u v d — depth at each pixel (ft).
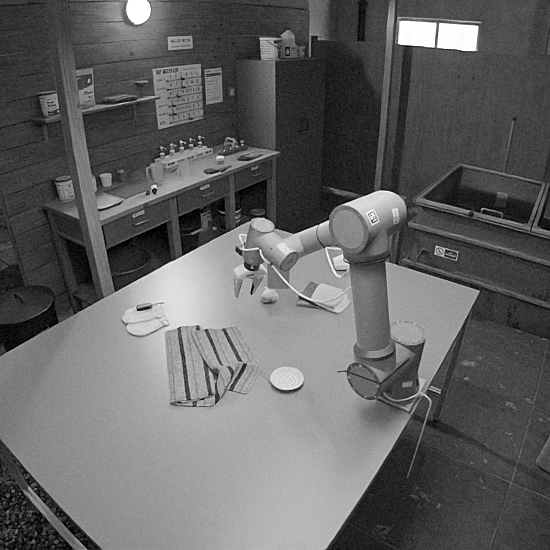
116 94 9.489
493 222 9.023
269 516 3.243
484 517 5.778
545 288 8.959
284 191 13.874
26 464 3.547
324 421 4.107
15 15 7.005
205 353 4.852
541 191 10.738
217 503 3.338
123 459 3.679
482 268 9.691
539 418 7.374
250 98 12.514
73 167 5.937
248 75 12.203
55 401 4.247
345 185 17.467
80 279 10.273
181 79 10.798
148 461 3.675
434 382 8.337
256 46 12.783
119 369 4.709
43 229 9.049
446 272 10.183
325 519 3.215
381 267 3.471
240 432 3.991
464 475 6.454
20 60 7.416
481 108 13.184
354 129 16.180
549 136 12.271
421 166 15.279
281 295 6.030
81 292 9.859
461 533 5.591
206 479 3.536
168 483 3.487
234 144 12.366
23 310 7.532
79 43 8.300
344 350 5.020
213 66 11.658
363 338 3.707
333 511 3.276
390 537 5.622
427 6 19.980
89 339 5.155
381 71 14.595
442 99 13.795
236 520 3.208
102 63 8.913
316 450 3.811
